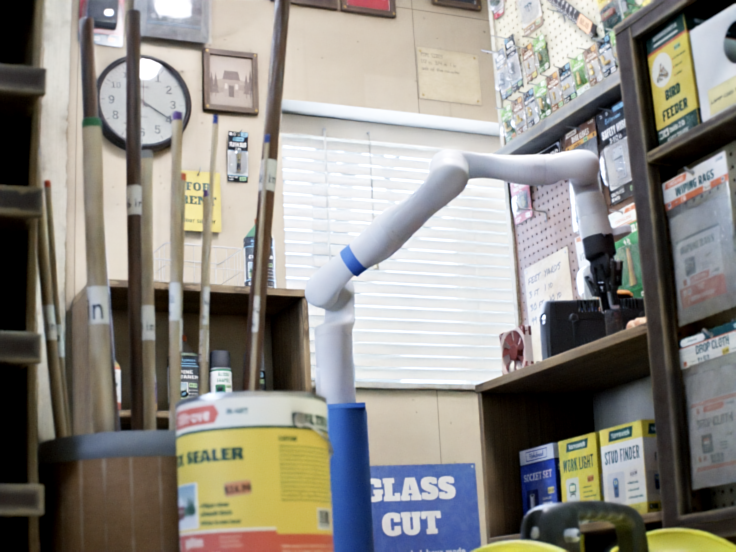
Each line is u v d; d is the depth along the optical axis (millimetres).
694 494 2420
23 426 1579
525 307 3906
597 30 3616
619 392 3480
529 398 3515
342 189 4721
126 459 1544
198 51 4446
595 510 1683
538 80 3899
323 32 4659
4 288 1773
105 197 4192
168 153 4315
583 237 3041
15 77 1535
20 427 1600
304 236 4611
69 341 4033
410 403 4446
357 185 4730
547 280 3797
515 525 3408
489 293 4854
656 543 1848
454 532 4393
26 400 1565
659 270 2485
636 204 2562
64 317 4029
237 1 4552
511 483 3432
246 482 1390
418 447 4418
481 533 4434
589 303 3197
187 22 4391
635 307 3207
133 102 1978
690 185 2452
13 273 1704
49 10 4247
